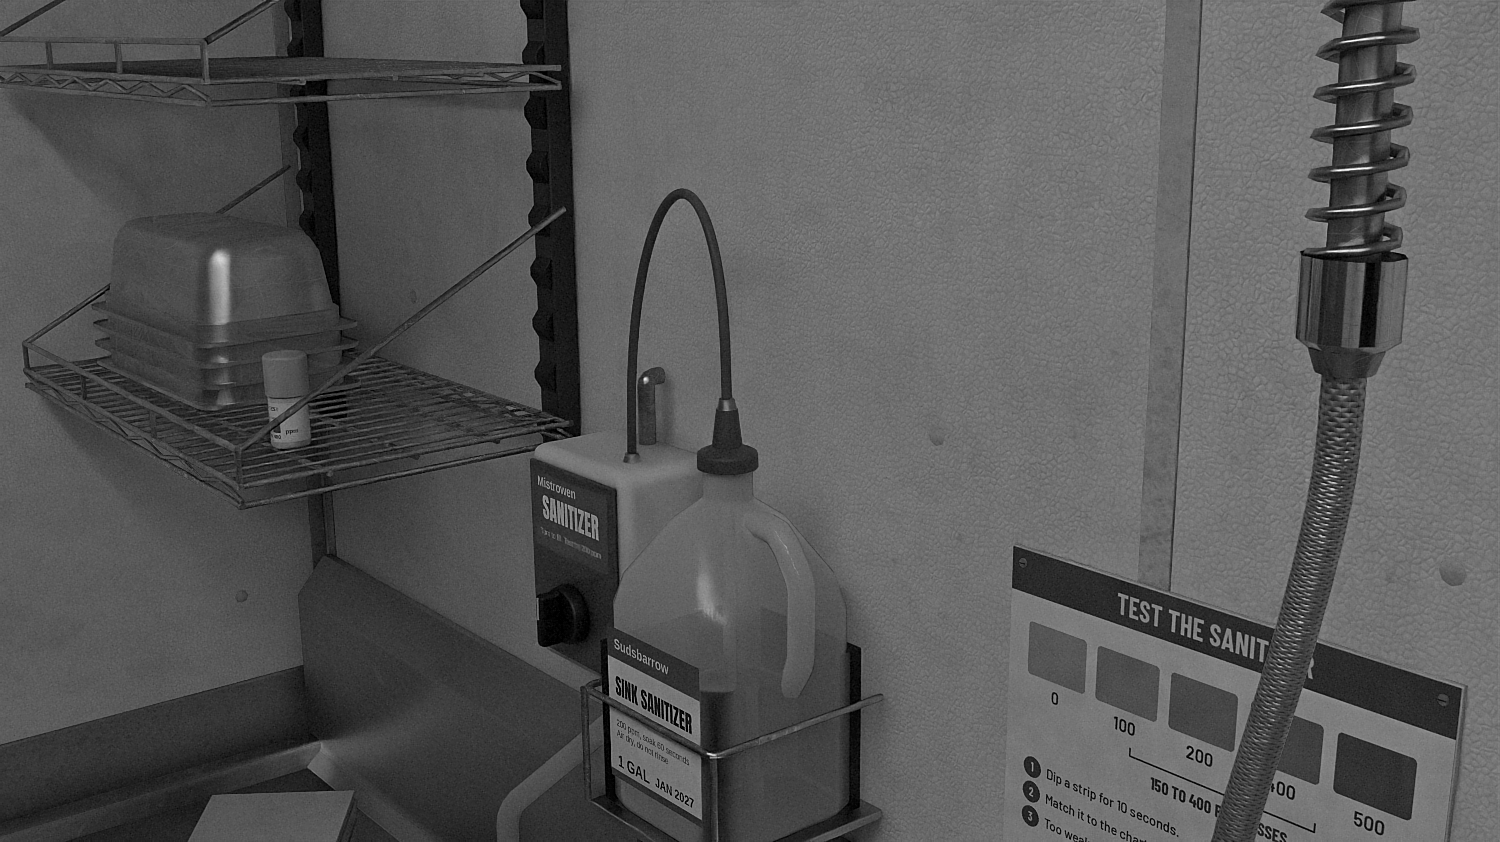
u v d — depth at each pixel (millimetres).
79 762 1976
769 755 1256
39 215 1837
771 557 1373
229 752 2101
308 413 1478
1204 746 1069
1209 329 1021
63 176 1846
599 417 1580
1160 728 1095
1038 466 1151
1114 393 1088
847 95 1241
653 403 1463
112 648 1983
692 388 1455
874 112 1221
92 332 1899
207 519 2031
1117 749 1128
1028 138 1110
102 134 1864
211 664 2069
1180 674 1075
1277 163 965
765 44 1304
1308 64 938
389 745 1956
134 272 1738
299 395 1460
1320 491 520
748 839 1259
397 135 1807
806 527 1363
